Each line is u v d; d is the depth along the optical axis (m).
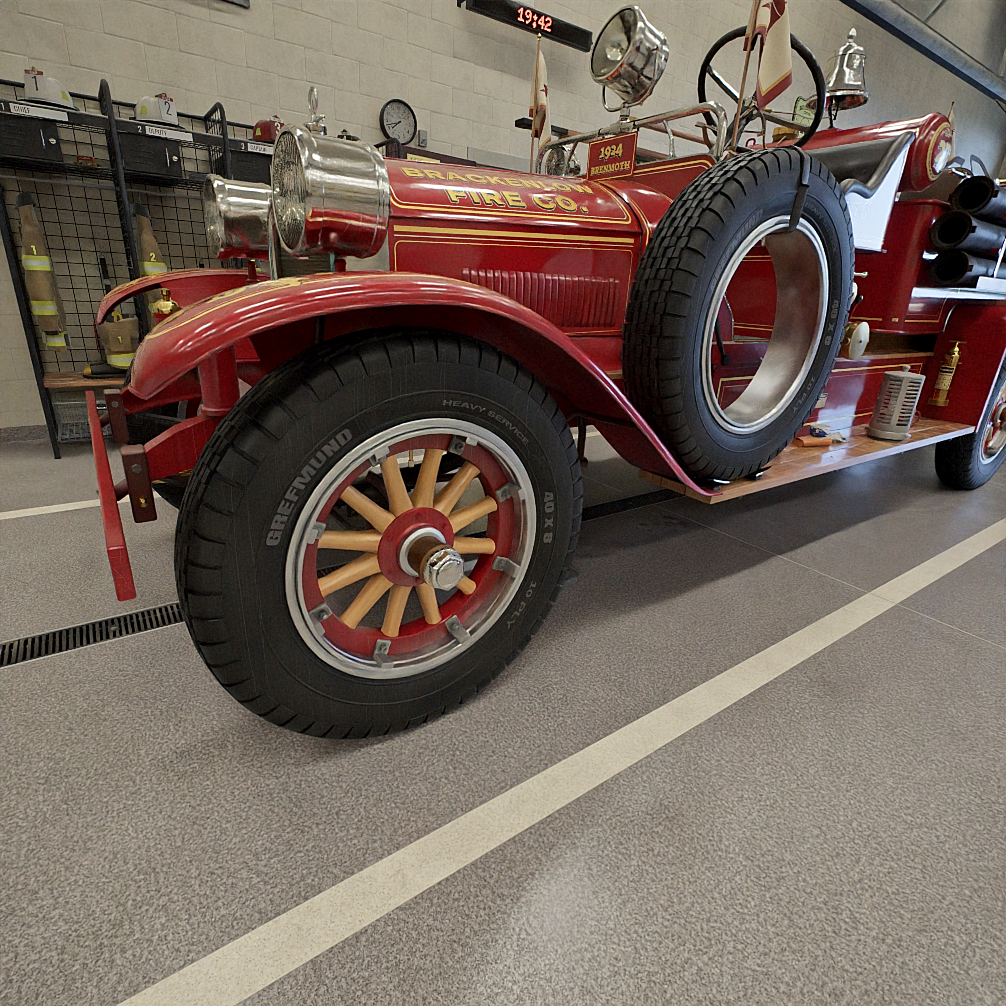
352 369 1.101
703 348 1.651
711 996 0.978
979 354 3.163
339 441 1.135
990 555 2.801
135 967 0.979
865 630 2.102
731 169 1.537
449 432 1.281
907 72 8.264
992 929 1.107
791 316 2.042
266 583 1.142
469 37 4.641
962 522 3.217
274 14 3.870
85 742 1.436
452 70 4.648
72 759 1.384
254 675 1.189
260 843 1.203
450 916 1.082
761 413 2.005
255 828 1.235
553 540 1.581
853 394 2.935
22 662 1.711
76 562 2.303
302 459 1.099
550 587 1.635
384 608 2.088
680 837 1.263
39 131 3.048
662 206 2.088
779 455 2.411
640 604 2.201
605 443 4.514
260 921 1.058
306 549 1.236
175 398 2.046
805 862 1.221
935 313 3.141
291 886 1.121
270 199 1.871
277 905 1.086
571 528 1.609
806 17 6.747
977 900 1.160
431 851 1.204
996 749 1.562
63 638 1.832
